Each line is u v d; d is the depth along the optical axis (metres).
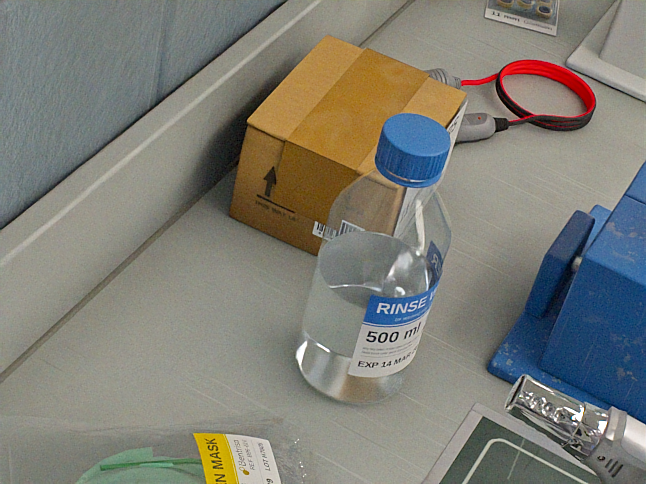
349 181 0.888
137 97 0.879
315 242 0.930
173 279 0.896
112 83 0.839
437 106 0.951
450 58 1.149
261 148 0.906
